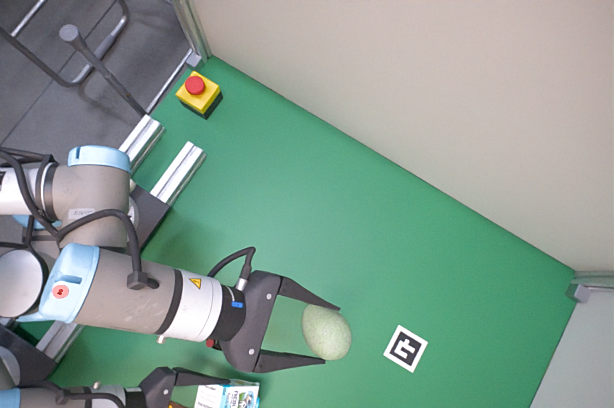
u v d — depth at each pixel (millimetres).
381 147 797
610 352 643
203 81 773
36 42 1646
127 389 504
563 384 692
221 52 833
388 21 468
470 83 482
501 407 732
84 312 288
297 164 822
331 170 821
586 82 388
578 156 488
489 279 781
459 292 774
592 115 420
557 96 423
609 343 654
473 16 394
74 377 726
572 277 786
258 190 809
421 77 526
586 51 360
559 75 398
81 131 1569
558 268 789
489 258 790
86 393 445
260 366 399
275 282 401
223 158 821
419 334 756
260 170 818
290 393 728
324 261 781
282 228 793
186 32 769
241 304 372
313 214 801
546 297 776
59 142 1557
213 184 809
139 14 1686
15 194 368
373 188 815
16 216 535
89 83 1613
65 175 377
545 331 763
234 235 788
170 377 529
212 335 359
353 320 759
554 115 450
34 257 508
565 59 379
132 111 1592
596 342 679
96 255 300
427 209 809
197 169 812
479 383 740
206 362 736
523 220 723
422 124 630
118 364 732
